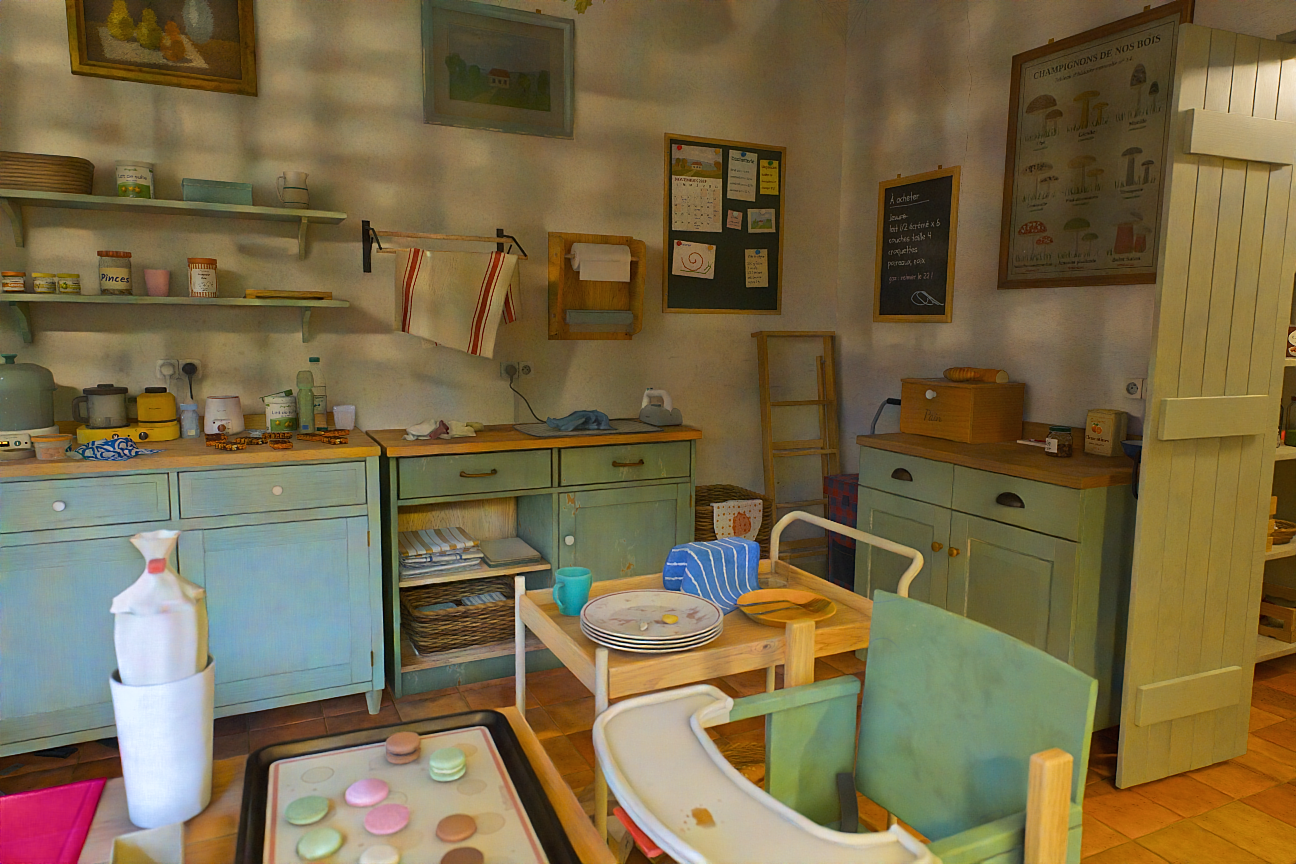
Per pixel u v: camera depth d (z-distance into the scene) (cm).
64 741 243.0
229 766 105.5
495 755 107.4
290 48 299.4
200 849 89.1
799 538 422.2
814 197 402.9
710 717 114.4
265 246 302.9
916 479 298.1
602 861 87.5
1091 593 247.6
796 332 395.4
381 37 311.8
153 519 246.2
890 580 312.5
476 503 344.2
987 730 110.1
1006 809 106.8
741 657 141.8
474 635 310.1
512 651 311.0
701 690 119.5
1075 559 243.3
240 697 262.0
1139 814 230.8
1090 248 292.1
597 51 348.2
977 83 333.1
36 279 275.3
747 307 392.6
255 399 307.1
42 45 269.4
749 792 94.3
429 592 333.7
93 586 242.3
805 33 390.4
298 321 310.4
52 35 270.2
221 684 259.3
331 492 266.3
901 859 83.7
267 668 265.2
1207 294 230.1
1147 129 272.9
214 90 289.1
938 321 353.8
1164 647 240.3
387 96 315.0
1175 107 218.3
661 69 361.4
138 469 241.5
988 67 328.2
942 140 350.3
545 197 345.5
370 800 96.2
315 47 302.8
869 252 392.4
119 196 270.4
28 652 237.4
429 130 322.8
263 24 295.0
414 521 334.0
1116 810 232.5
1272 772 254.0
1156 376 226.2
